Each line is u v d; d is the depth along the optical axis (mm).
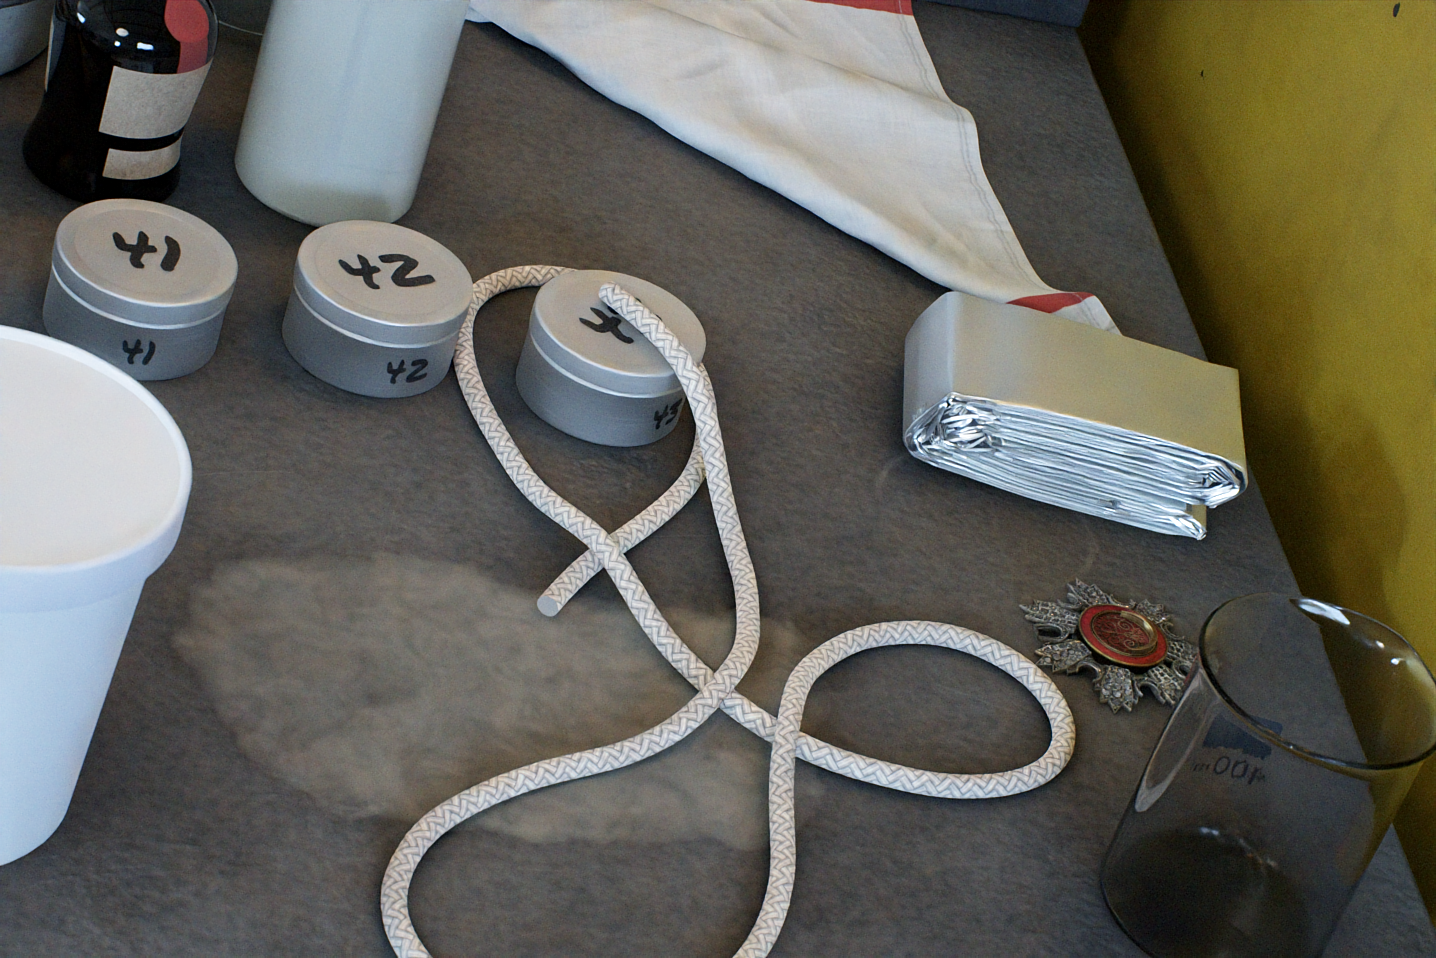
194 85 1458
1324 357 1609
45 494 1117
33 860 1185
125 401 1163
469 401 1433
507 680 1316
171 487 1136
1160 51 1833
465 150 1582
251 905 1196
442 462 1407
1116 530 1493
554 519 1385
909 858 1302
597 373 1422
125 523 1116
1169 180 1800
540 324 1432
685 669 1339
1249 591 1485
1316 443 1605
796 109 1667
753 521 1431
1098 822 1345
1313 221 1638
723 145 1619
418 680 1305
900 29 1767
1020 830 1330
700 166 1623
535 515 1397
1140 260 1663
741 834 1287
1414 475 1514
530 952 1214
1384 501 1536
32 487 1117
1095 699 1402
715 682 1321
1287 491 1627
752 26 1730
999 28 1797
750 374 1509
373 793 1253
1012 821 1333
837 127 1668
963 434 1477
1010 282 1601
